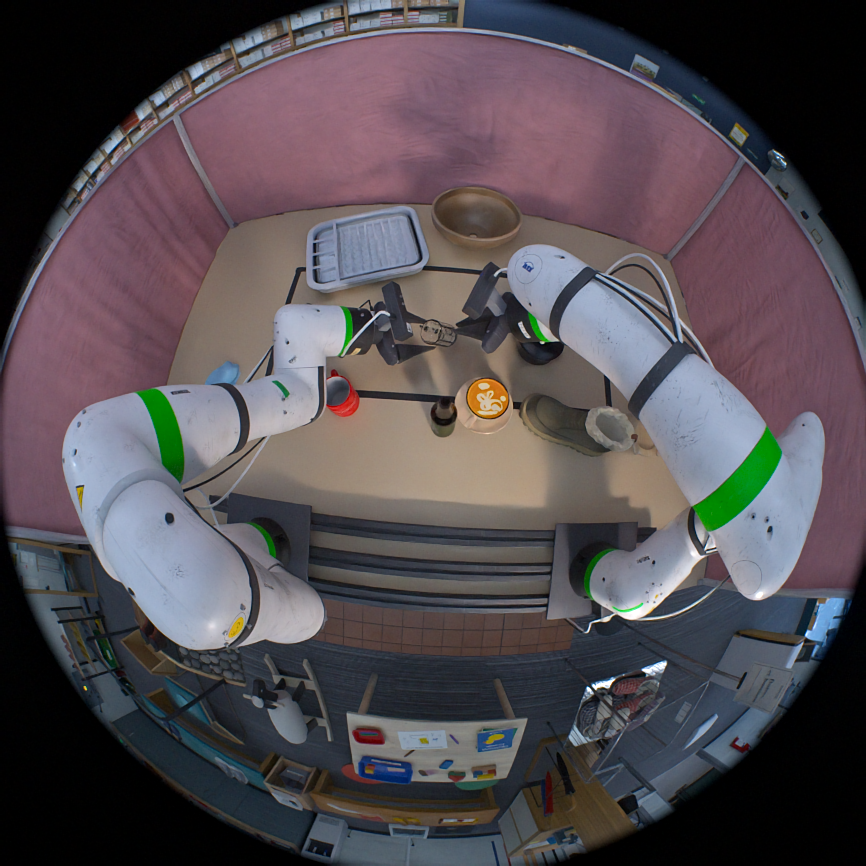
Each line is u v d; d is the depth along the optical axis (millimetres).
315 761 1195
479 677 1428
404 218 902
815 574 175
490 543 720
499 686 1332
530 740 1306
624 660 1432
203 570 146
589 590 609
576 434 714
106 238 291
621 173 659
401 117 581
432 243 929
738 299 617
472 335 659
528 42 182
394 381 832
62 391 298
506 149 692
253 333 856
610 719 982
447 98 501
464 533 723
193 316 872
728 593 1492
